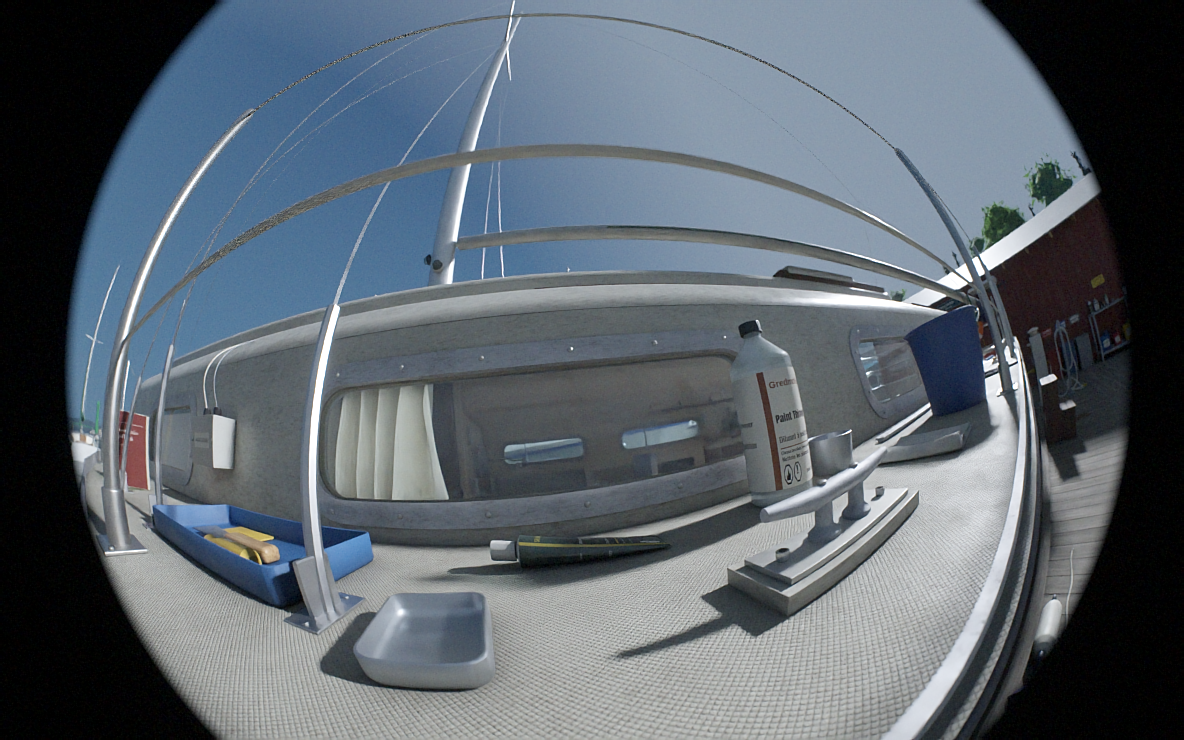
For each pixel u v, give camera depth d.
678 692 0.069
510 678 0.086
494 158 0.084
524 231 1.748
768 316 0.541
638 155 0.092
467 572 0.233
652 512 0.382
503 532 0.344
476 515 0.343
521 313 0.461
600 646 0.115
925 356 0.382
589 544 0.260
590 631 0.132
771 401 0.319
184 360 0.669
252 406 0.310
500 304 0.468
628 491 0.385
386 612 0.112
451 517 0.336
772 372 0.324
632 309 0.493
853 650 0.052
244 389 0.314
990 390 0.269
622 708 0.065
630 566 0.232
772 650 0.078
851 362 0.548
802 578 0.114
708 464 0.427
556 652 0.111
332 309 0.204
